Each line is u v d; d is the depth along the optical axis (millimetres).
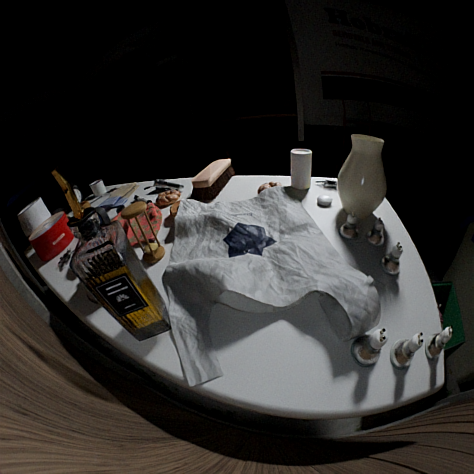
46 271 419
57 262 450
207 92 4205
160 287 330
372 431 238
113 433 77
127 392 317
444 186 1383
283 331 230
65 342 328
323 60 1538
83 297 325
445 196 1286
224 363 207
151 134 2722
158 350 230
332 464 69
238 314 265
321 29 1232
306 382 167
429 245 1035
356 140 317
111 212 675
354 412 113
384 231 341
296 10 1137
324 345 199
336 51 1376
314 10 1032
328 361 180
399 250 235
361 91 1577
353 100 1704
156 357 221
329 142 3924
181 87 3984
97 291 171
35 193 1377
